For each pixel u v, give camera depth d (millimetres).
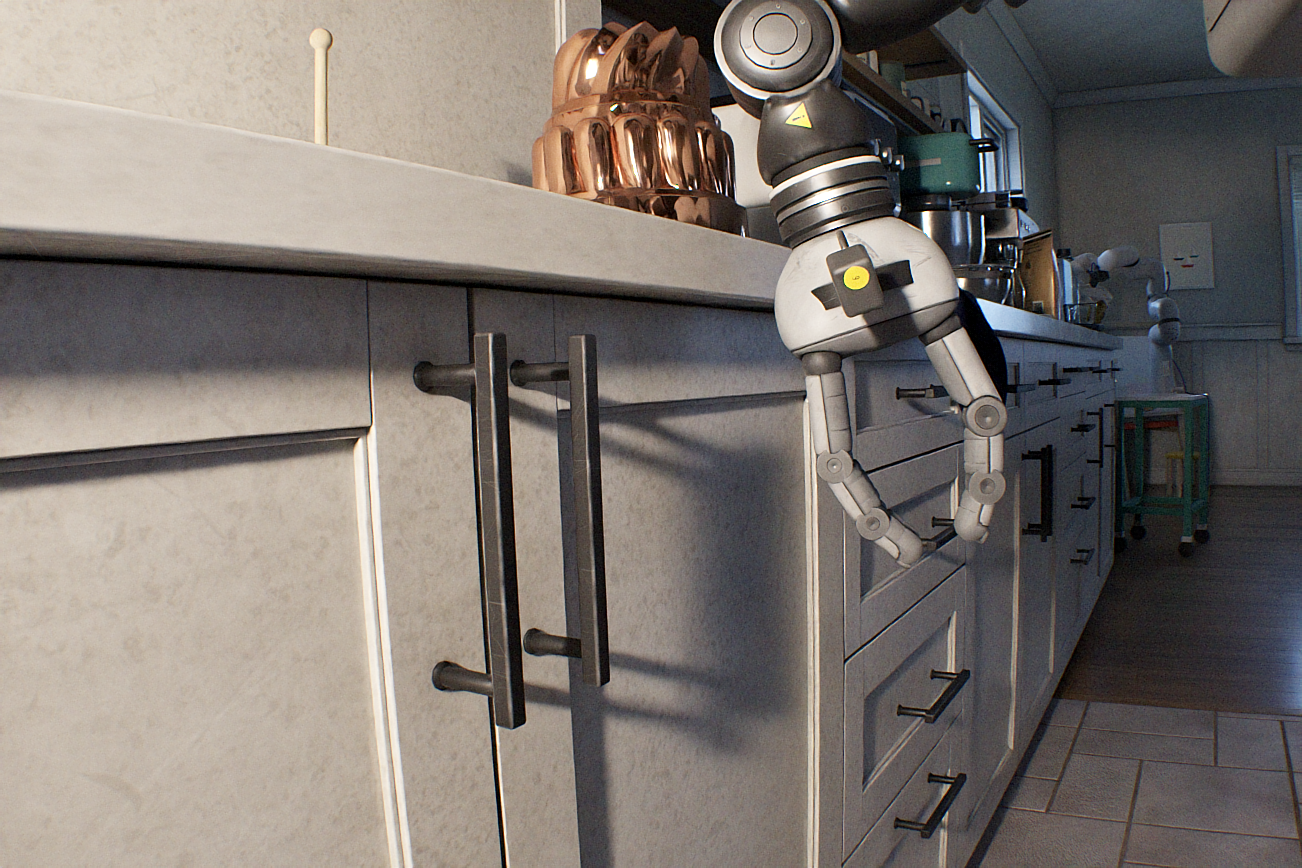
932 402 1083
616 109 596
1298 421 5496
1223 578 3293
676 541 583
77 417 262
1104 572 2925
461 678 386
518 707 376
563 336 473
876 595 888
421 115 668
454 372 376
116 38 462
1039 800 1683
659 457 566
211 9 513
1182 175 5766
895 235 445
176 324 292
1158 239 5886
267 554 332
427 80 672
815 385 457
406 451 382
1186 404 3672
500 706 375
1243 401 5674
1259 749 1781
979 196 2453
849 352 457
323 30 469
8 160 212
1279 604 2866
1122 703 2146
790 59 435
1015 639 1546
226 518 317
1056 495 1919
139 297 280
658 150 594
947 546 1117
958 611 1172
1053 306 2094
